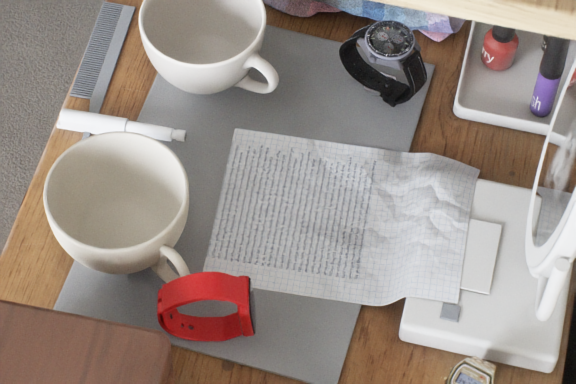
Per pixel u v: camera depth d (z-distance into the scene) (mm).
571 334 1272
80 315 1013
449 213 1139
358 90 1238
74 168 1131
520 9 727
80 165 1134
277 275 1135
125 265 1082
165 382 1012
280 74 1247
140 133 1199
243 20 1235
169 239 1083
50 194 1104
